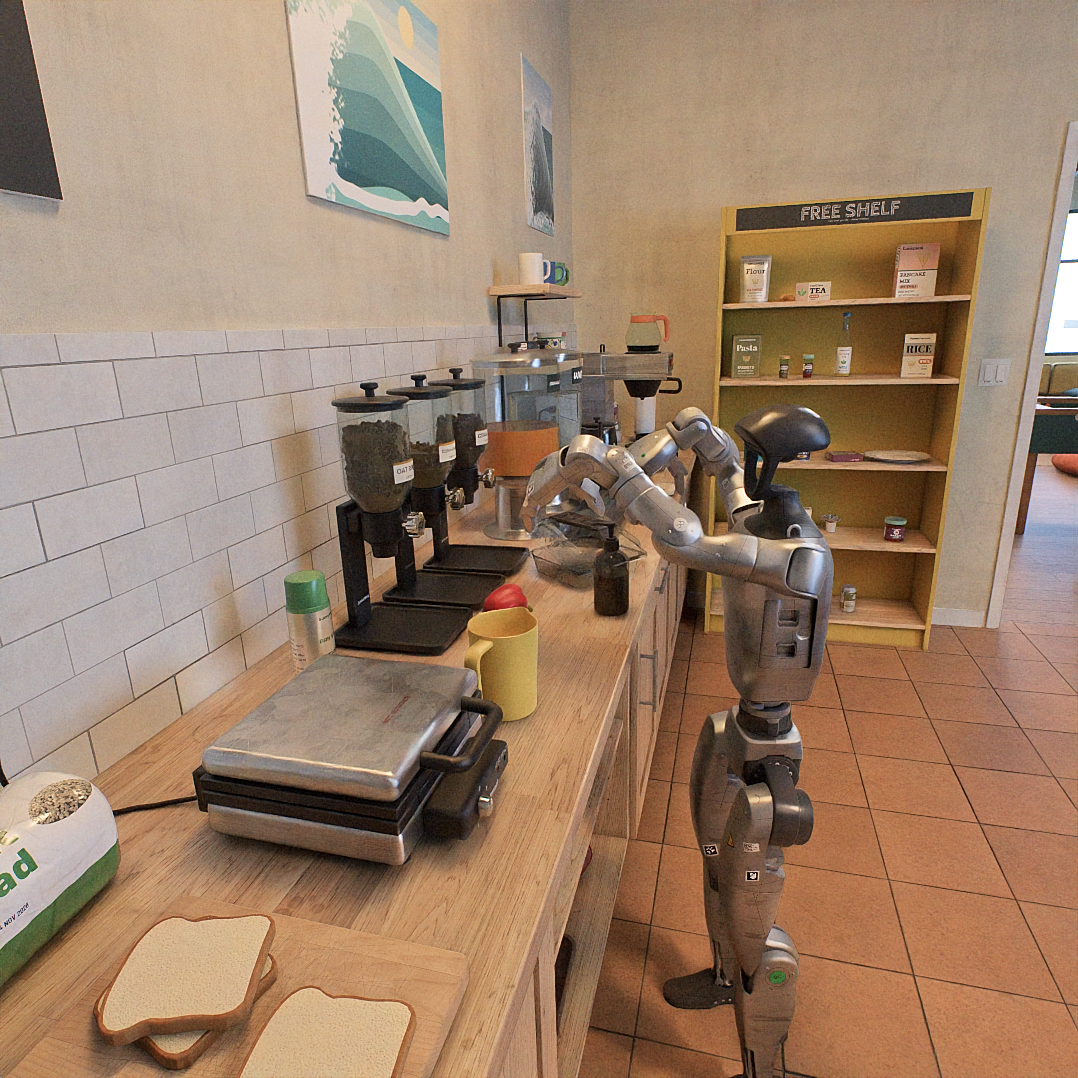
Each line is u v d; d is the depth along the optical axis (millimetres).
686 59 3063
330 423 1411
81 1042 544
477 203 2169
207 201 1080
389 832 710
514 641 970
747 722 1232
